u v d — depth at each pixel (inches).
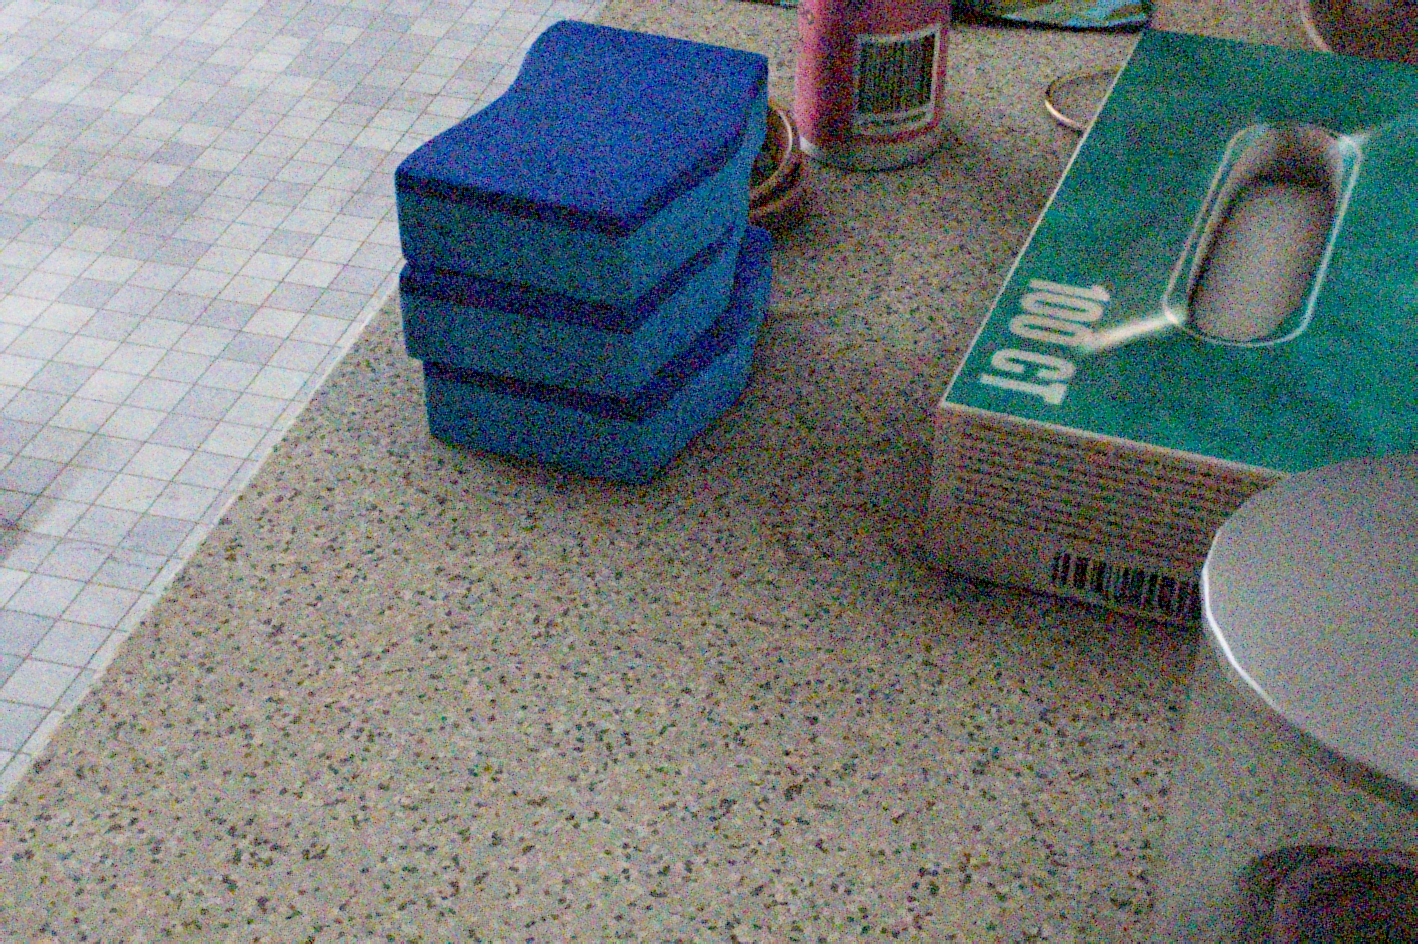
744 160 22.16
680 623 20.32
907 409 23.24
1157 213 22.68
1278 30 30.92
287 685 19.61
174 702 19.43
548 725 19.17
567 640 20.12
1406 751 12.69
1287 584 13.84
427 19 112.63
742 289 23.24
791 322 24.68
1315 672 13.20
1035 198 27.03
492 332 21.47
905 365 23.94
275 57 108.81
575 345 21.22
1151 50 25.85
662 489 22.05
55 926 17.32
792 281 25.42
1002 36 30.87
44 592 74.42
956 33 30.96
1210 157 23.67
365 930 17.25
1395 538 14.06
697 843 18.00
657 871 17.75
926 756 18.86
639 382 21.44
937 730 19.13
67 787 18.57
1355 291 21.38
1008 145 28.19
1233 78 25.22
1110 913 17.41
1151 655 19.96
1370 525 14.24
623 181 20.77
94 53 108.89
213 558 21.12
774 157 27.09
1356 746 12.75
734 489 22.05
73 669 71.18
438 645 20.06
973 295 25.15
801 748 18.93
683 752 18.89
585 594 20.67
